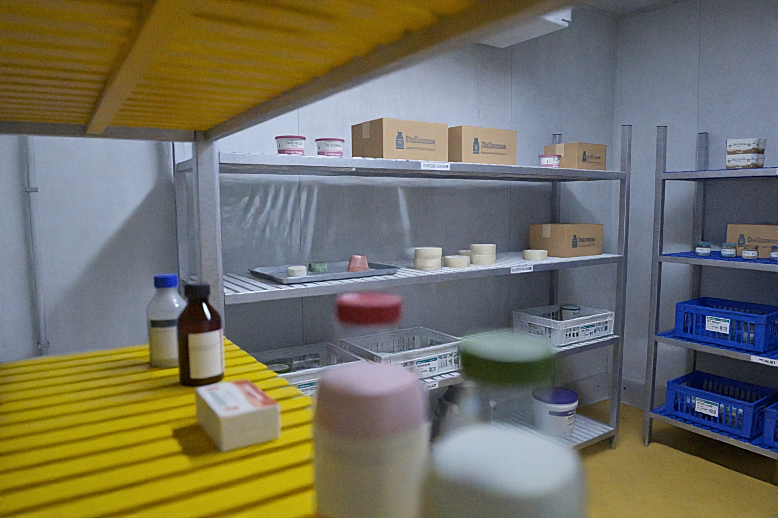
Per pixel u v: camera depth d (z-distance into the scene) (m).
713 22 2.717
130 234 1.815
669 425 2.941
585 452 2.643
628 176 2.517
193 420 0.607
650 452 2.623
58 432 0.569
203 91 0.642
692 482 2.319
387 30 0.424
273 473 0.498
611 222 3.292
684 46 2.858
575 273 3.142
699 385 2.733
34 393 0.690
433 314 2.576
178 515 0.416
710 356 2.854
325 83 0.557
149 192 1.837
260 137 2.037
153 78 0.571
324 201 2.209
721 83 2.711
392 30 0.426
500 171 2.053
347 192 2.264
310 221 2.182
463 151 2.043
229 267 2.015
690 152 2.878
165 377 0.772
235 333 2.049
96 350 0.920
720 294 2.791
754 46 2.562
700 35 2.780
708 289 2.844
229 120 0.839
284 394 0.693
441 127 1.989
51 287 1.696
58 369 0.808
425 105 2.446
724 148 2.725
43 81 0.560
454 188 2.581
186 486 0.461
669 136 2.971
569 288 3.123
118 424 0.594
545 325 2.455
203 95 0.656
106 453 0.522
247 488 0.459
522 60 2.760
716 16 2.702
